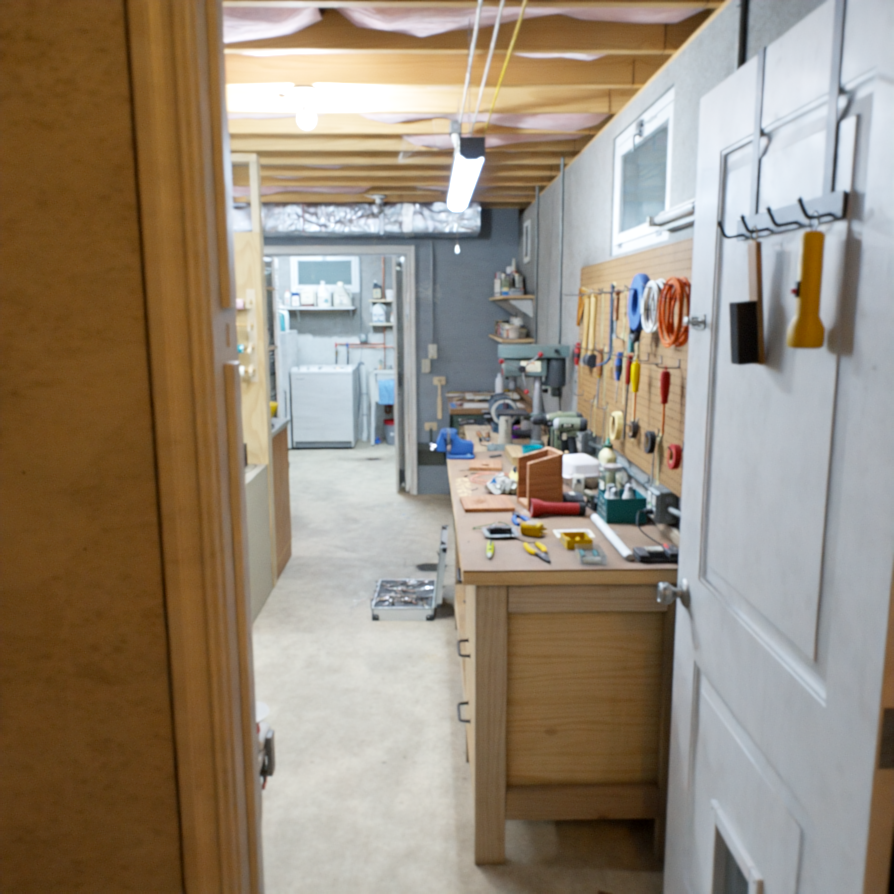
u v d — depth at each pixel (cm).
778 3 170.2
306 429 918.6
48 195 82.9
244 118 374.1
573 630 225.5
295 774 278.9
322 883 225.9
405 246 663.1
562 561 222.2
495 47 257.1
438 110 336.8
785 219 133.0
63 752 93.3
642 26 256.9
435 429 689.3
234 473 92.2
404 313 679.1
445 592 457.5
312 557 523.3
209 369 86.0
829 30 119.3
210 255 84.9
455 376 683.9
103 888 96.4
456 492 306.4
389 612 415.2
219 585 89.6
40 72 80.9
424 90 335.4
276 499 476.6
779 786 140.6
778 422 138.3
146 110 80.0
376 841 243.6
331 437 920.7
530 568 216.3
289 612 428.3
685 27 257.2
